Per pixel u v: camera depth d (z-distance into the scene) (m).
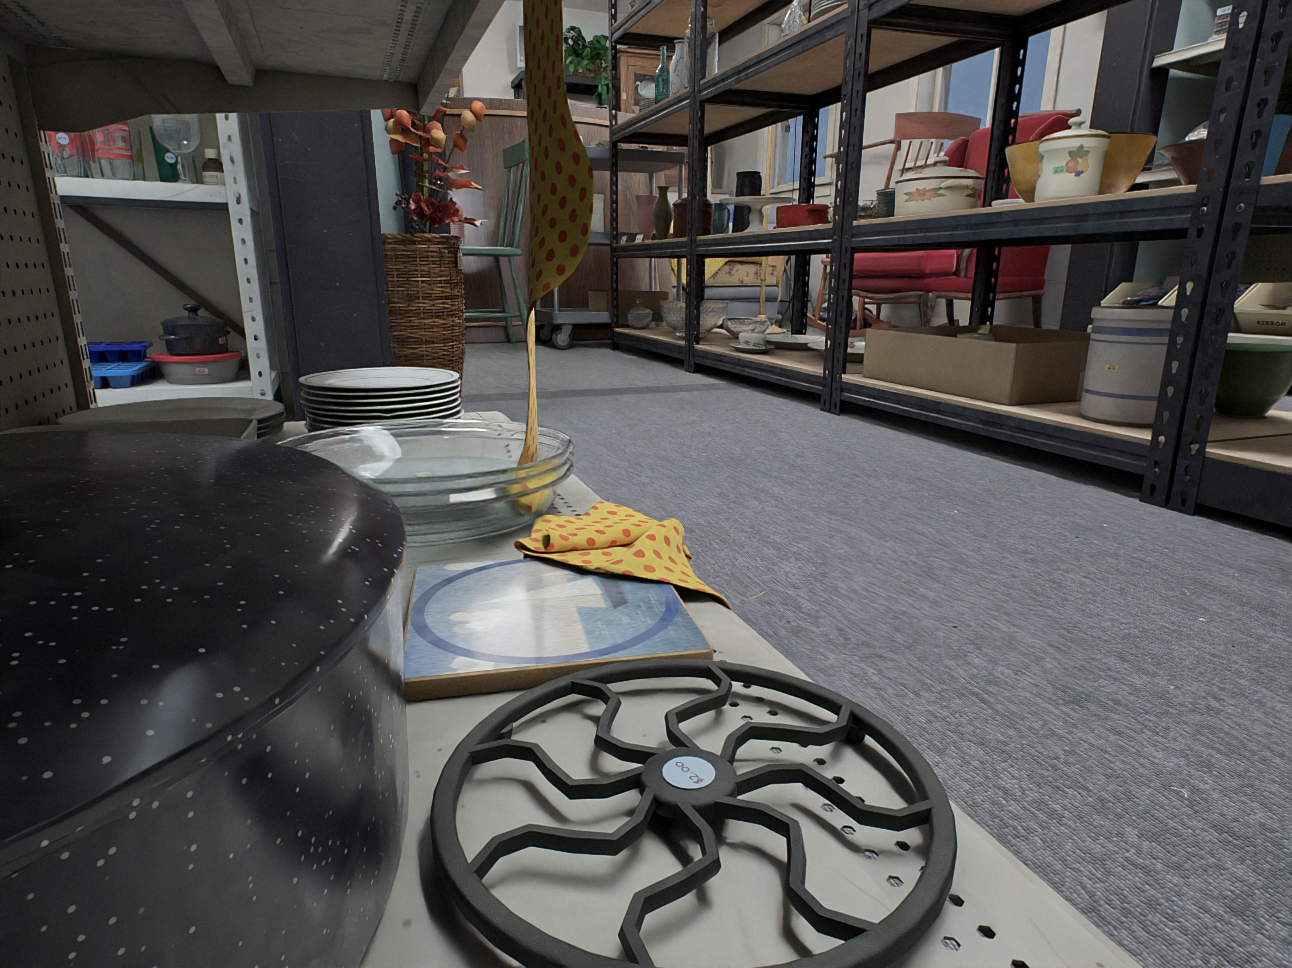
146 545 0.201
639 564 0.484
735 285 4.939
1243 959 0.441
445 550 0.563
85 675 0.154
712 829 0.283
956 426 1.665
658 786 0.284
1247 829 0.541
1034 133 3.431
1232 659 0.773
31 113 0.865
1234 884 0.493
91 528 0.204
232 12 0.721
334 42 0.815
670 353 3.083
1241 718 0.672
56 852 0.135
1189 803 0.565
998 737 0.638
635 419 1.994
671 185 6.633
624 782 0.288
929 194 1.807
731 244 2.543
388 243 1.876
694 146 2.727
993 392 1.613
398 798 0.254
